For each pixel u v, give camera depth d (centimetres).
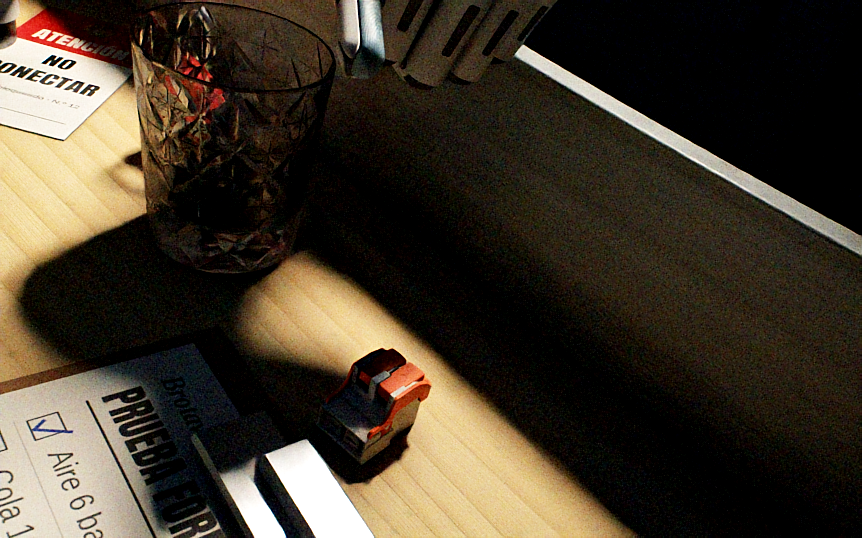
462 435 35.2
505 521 32.2
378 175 46.7
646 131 34.1
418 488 32.5
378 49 27.9
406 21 30.6
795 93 332.7
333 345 37.7
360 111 46.2
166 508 29.1
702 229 33.5
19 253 38.1
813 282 31.0
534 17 33.7
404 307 41.0
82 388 32.4
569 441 36.3
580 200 37.3
